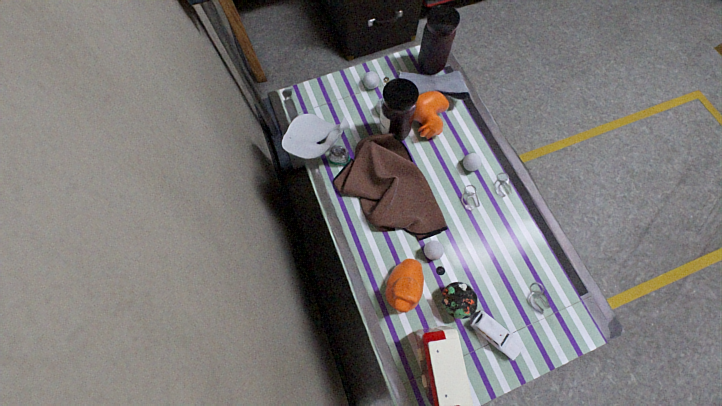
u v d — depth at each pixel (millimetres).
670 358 1089
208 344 296
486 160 650
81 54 263
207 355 288
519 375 520
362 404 1038
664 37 1571
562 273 575
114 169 251
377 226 578
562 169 1326
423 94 623
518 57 1523
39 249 166
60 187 194
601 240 1226
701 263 1198
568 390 1055
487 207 616
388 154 618
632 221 1252
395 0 1296
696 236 1234
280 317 564
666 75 1493
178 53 528
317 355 759
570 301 559
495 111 1420
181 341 257
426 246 561
